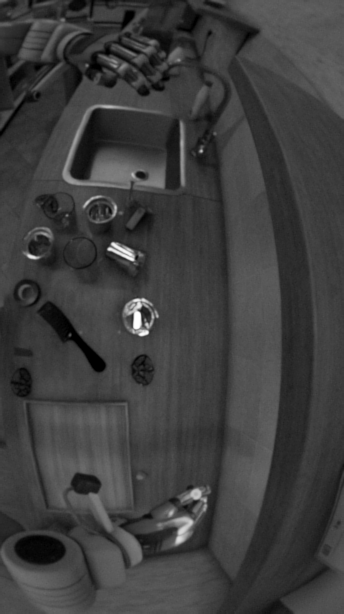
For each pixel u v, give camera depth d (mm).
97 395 505
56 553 68
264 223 468
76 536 95
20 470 415
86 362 510
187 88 753
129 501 470
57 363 492
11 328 472
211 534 501
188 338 582
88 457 468
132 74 107
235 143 575
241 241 567
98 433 485
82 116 594
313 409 91
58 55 104
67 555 69
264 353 452
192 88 762
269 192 132
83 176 741
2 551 51
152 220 602
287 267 119
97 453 476
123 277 560
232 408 550
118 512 442
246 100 143
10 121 1364
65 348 502
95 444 479
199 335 591
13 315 477
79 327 517
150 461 510
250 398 480
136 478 493
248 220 533
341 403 97
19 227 504
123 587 288
